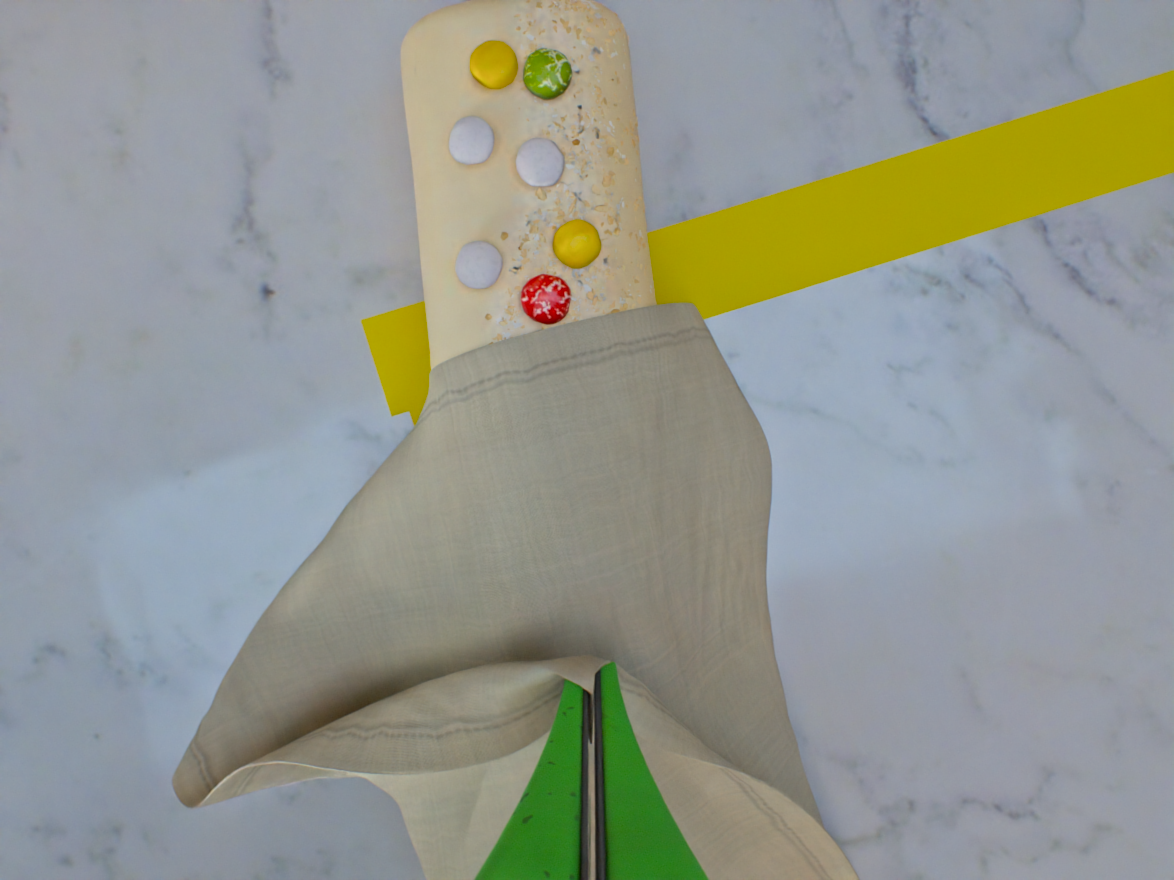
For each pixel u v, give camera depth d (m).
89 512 0.314
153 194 0.314
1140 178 0.333
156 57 0.314
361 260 0.318
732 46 0.325
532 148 0.252
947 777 0.331
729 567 0.297
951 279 0.330
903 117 0.328
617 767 0.174
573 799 0.166
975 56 0.329
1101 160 0.332
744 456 0.298
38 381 0.313
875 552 0.329
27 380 0.312
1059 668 0.333
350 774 0.309
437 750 0.226
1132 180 0.333
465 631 0.267
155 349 0.315
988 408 0.331
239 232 0.316
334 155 0.317
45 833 0.314
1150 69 0.333
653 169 0.323
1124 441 0.334
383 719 0.241
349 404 0.318
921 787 0.331
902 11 0.328
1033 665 0.333
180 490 0.315
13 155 0.311
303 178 0.317
